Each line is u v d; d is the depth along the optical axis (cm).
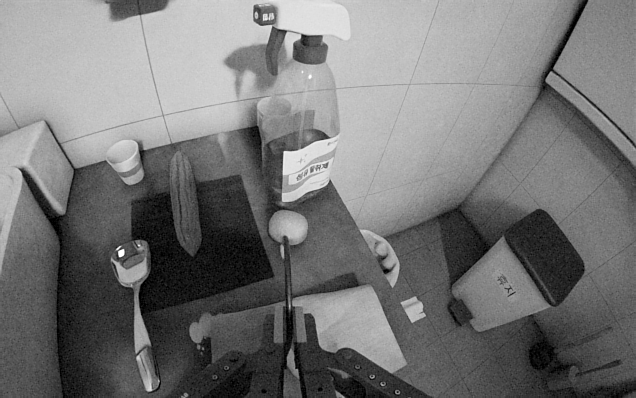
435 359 92.6
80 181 35.9
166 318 26.8
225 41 35.2
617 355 62.8
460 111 73.3
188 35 32.1
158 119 39.6
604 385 65.9
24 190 21.1
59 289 25.1
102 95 31.8
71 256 28.2
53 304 22.6
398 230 127.4
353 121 59.5
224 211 37.0
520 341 98.5
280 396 10.6
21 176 21.2
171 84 36.4
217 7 30.9
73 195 34.1
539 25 56.0
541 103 86.8
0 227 24.0
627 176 60.2
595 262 75.6
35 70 23.1
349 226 38.6
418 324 101.6
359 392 12.1
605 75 53.9
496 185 118.0
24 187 21.2
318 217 38.8
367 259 35.6
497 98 76.0
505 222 116.9
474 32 51.3
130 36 28.1
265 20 19.4
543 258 72.3
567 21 58.1
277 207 38.9
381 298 32.4
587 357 76.7
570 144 79.6
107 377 20.8
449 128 77.8
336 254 35.5
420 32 47.0
